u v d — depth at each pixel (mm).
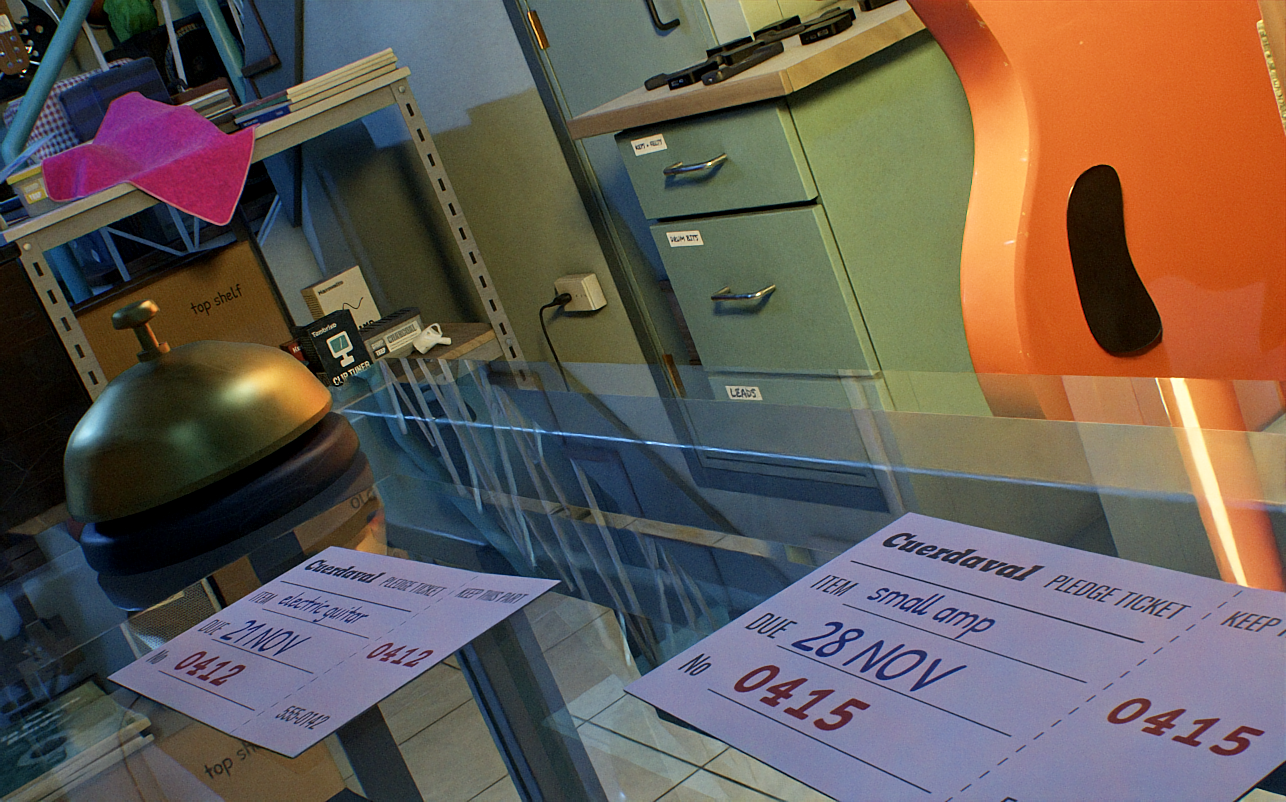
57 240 2691
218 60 4803
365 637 320
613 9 2762
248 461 429
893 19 2036
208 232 4408
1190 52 910
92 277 4369
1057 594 229
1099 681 203
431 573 341
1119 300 891
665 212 2352
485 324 3200
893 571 256
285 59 3936
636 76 2802
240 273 3416
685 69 2350
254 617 359
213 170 2803
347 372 3021
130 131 2906
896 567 257
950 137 2186
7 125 4436
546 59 3008
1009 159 860
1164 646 205
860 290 2117
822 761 210
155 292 3311
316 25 3755
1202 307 929
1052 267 863
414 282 4005
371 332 3146
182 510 430
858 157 2104
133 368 451
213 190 2799
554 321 3495
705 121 2167
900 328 2157
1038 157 852
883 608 245
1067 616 222
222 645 349
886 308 2142
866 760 206
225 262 3396
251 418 432
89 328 3235
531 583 309
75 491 439
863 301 2121
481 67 3227
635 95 2372
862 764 206
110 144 2911
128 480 426
